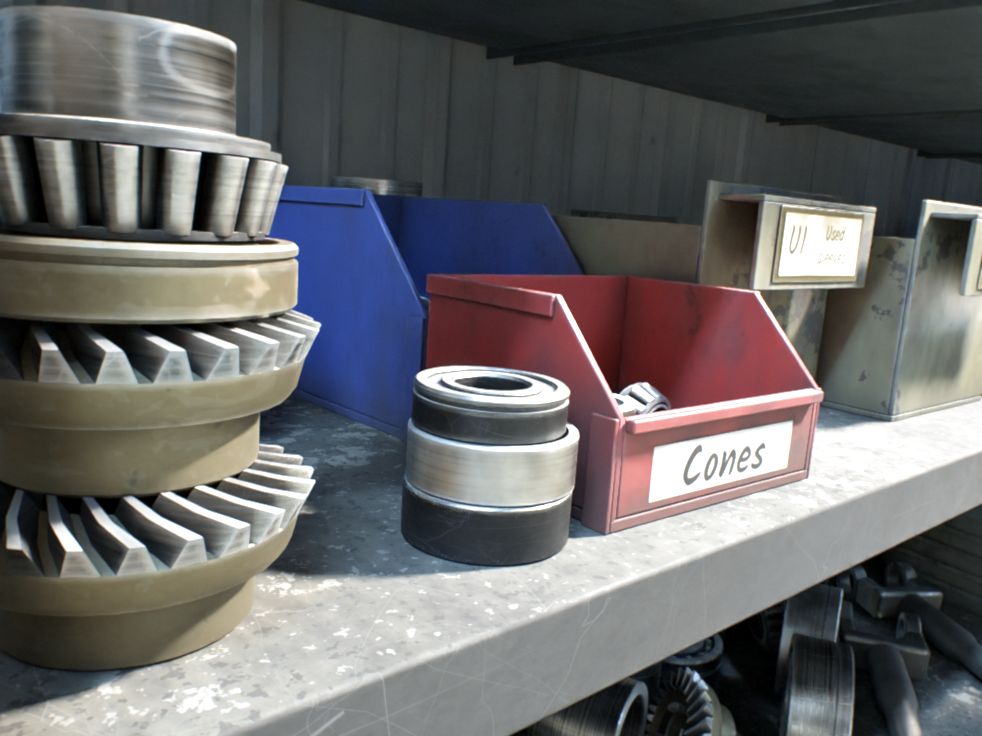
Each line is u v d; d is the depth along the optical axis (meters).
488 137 1.090
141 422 0.174
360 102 0.960
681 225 0.425
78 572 0.172
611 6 0.630
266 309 0.189
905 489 0.391
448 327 0.356
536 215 0.485
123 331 0.173
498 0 0.635
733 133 1.452
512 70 1.100
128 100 0.174
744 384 0.392
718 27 0.657
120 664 0.190
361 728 0.195
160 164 0.172
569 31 0.724
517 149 1.130
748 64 0.816
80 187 0.168
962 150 1.450
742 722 0.706
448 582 0.246
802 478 0.371
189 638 0.197
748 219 0.439
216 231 0.184
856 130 1.269
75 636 0.187
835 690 0.602
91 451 0.181
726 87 0.957
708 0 0.596
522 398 0.256
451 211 0.541
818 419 0.497
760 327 0.384
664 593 0.271
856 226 0.466
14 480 0.185
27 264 0.162
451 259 0.544
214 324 0.183
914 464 0.412
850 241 0.464
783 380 0.376
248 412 0.191
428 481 0.262
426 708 0.208
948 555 0.962
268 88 0.877
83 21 0.169
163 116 0.178
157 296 0.169
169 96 0.178
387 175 0.998
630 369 0.445
